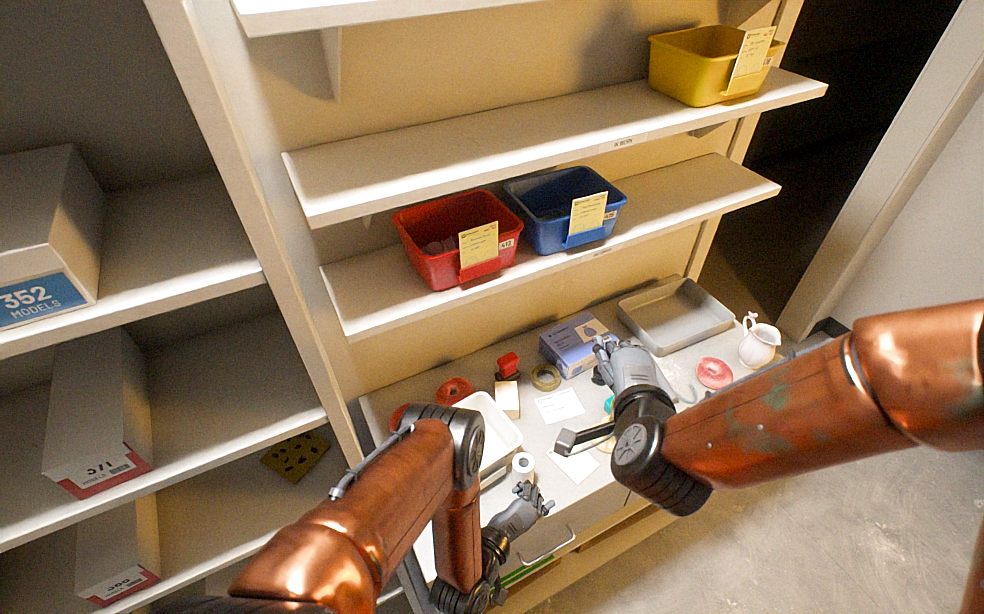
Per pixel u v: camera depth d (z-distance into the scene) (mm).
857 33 3371
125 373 682
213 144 416
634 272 1372
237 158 432
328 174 668
